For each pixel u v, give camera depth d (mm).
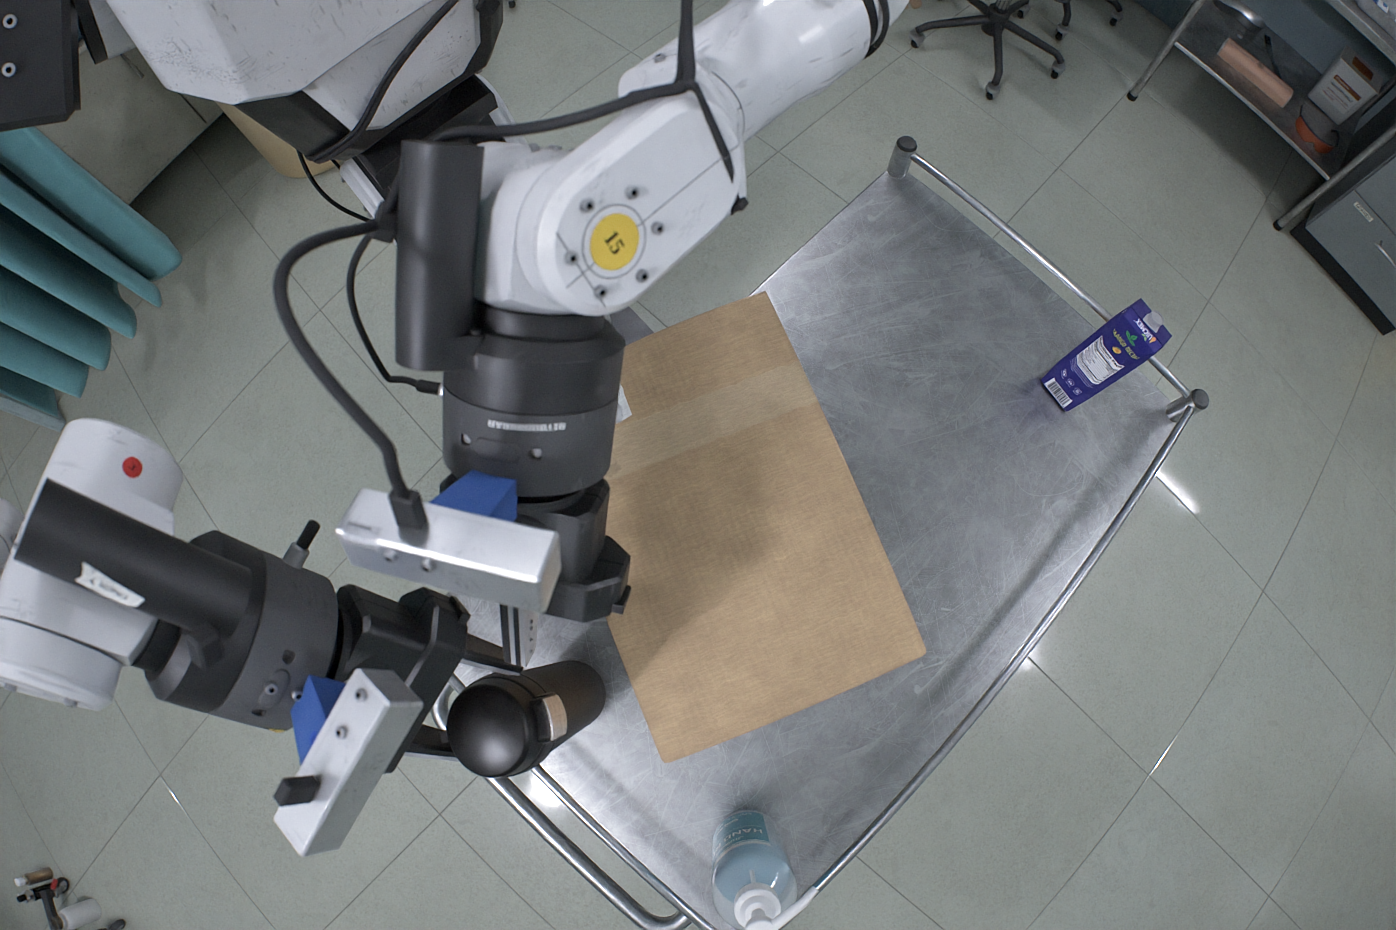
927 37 1875
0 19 190
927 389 688
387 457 222
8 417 1584
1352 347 1652
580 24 1877
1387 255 1412
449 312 264
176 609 219
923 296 712
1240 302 1674
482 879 1336
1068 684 1439
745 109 298
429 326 262
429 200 239
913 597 640
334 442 1564
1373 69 1358
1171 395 1603
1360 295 1653
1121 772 1388
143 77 1391
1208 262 1702
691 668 621
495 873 1340
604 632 632
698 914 534
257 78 309
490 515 268
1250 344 1643
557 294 255
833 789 599
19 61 209
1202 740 1399
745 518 653
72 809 1320
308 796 238
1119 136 1801
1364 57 1438
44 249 1056
